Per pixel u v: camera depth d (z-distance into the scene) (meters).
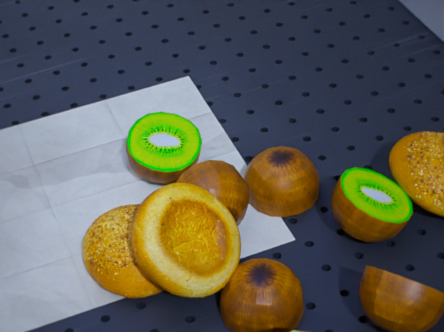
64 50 0.880
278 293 0.626
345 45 0.865
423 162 0.688
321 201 0.725
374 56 0.851
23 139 0.793
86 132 0.796
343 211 0.668
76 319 0.656
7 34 0.904
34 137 0.794
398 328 0.606
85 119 0.808
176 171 0.717
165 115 0.744
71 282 0.680
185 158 0.724
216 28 0.893
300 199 0.708
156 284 0.655
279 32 0.884
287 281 0.633
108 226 0.670
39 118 0.812
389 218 0.663
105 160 0.770
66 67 0.862
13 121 0.811
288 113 0.801
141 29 0.898
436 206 0.685
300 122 0.792
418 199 0.688
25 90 0.841
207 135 0.785
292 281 0.636
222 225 0.642
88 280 0.680
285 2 0.918
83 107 0.819
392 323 0.605
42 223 0.723
